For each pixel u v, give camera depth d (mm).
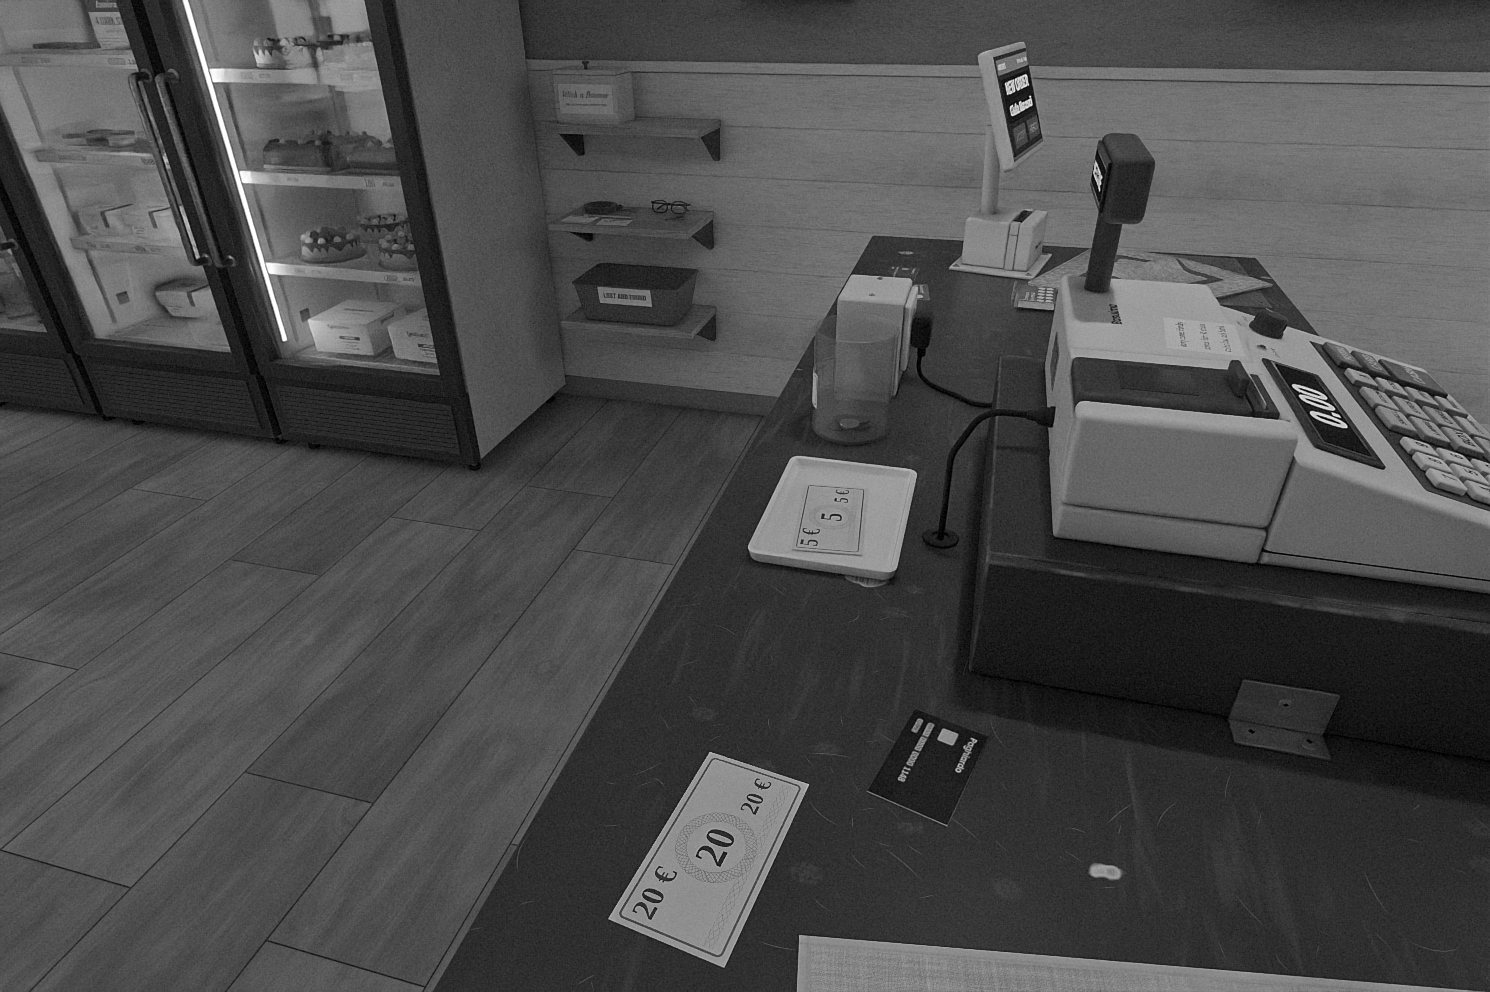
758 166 2751
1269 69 2279
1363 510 561
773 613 728
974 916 492
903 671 666
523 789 1725
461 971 467
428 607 2229
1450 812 550
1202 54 2308
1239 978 458
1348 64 2237
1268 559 595
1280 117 2326
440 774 1759
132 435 3092
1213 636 590
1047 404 807
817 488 896
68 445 3029
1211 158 2415
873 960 468
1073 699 639
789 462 926
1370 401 675
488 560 2407
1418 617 550
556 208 3002
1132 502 600
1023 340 1268
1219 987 454
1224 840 534
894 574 764
